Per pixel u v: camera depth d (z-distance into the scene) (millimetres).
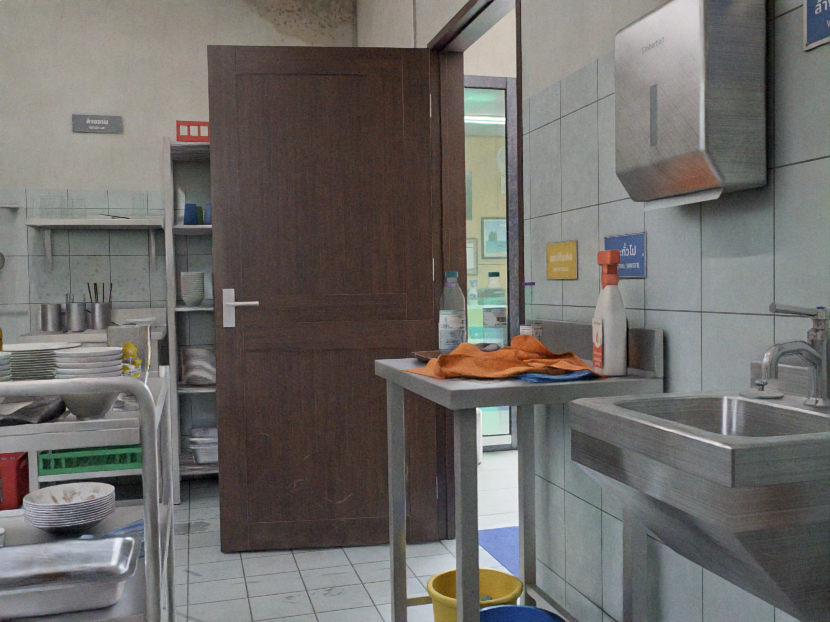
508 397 1547
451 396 1515
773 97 1330
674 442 995
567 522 2118
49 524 1784
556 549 2188
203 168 4344
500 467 4541
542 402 1568
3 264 4011
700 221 1529
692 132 1316
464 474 1555
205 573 2934
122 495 4069
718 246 1479
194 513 3720
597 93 1900
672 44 1363
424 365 1973
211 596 2714
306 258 3131
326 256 3139
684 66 1332
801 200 1275
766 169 1326
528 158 2298
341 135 3129
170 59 4280
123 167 4231
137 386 1301
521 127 2333
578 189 2007
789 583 950
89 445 1306
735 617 1461
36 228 4082
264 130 3097
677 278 1607
